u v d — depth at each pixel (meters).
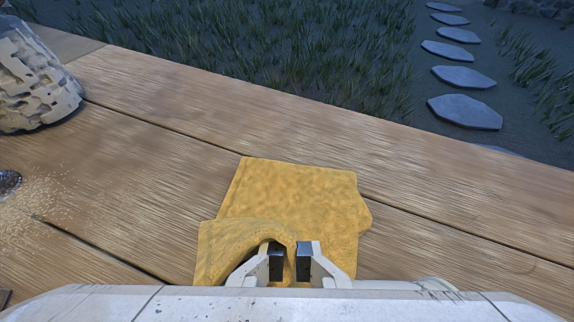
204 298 0.076
